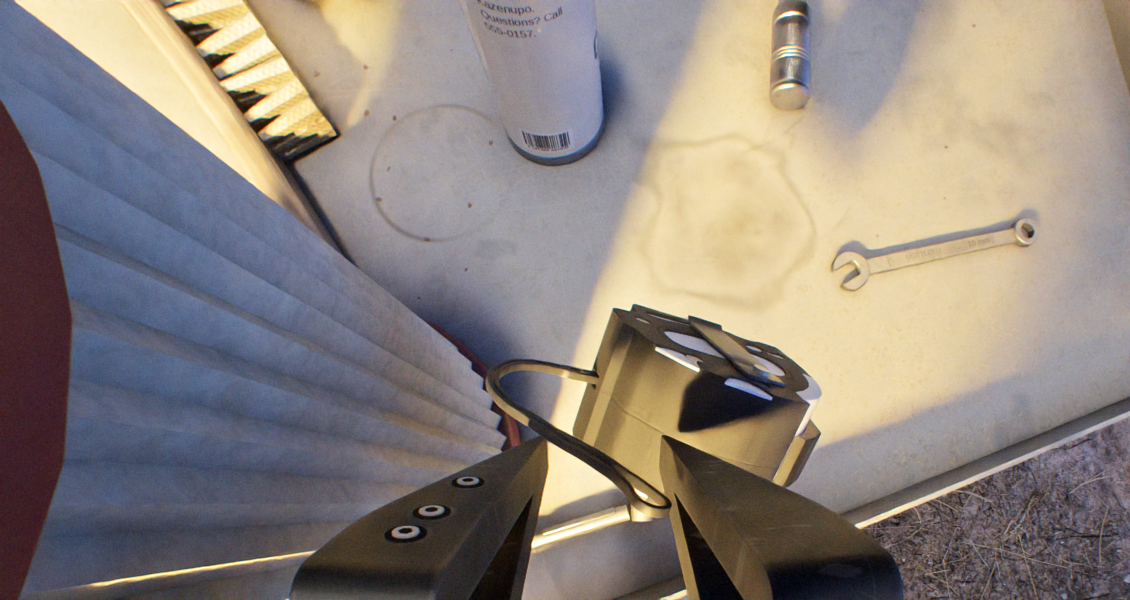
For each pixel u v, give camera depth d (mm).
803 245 362
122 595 85
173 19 296
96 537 79
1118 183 386
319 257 149
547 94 276
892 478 368
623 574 352
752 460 161
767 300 360
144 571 84
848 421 365
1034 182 379
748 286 359
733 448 157
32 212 65
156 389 85
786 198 361
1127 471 1275
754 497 101
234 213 116
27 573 66
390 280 338
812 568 77
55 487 66
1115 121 385
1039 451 330
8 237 62
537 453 129
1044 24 379
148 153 96
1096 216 384
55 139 78
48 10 318
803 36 334
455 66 340
